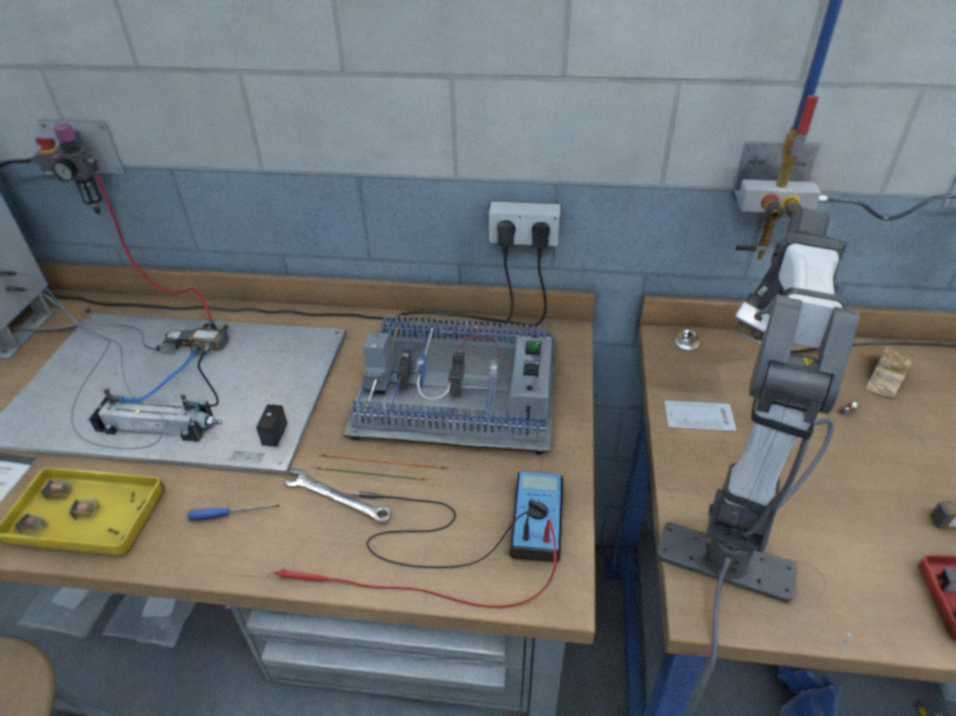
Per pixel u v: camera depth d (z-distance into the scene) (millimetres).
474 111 1279
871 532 1108
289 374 1404
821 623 994
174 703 1619
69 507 1172
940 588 1026
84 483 1210
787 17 1115
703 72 1185
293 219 1481
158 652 1713
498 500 1170
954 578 1007
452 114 1288
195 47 1265
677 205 1351
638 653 1704
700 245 1402
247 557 1095
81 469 1240
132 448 1257
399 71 1248
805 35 1129
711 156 1279
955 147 1215
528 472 1172
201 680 1659
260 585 1057
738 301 1465
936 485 1176
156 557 1099
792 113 1211
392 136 1331
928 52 1123
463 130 1305
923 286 1401
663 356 1442
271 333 1507
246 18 1220
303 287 1573
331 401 1360
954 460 1216
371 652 1229
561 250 1450
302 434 1286
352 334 1518
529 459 1237
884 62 1141
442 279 1536
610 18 1148
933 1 1076
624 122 1258
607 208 1374
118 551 1090
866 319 1445
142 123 1377
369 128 1326
